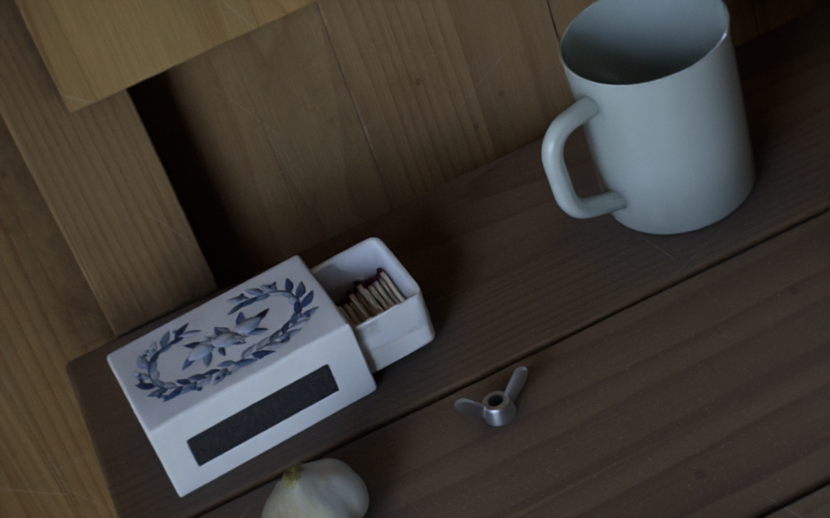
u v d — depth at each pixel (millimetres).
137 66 896
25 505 1087
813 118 968
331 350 882
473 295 938
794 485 792
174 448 871
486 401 867
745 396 837
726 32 880
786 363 845
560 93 1063
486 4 1015
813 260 890
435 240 978
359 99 1019
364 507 828
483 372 896
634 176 909
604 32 938
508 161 1011
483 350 906
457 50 1024
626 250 931
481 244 966
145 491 898
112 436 934
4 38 883
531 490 830
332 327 880
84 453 1080
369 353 899
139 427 933
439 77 1029
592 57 939
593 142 914
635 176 908
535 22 1032
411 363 913
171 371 888
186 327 909
